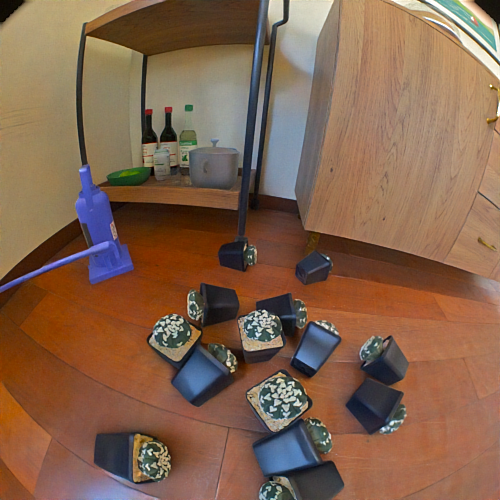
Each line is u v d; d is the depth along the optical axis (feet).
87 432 0.589
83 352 0.942
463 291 1.841
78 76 0.873
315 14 1.081
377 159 1.223
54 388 0.694
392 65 0.713
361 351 1.064
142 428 0.703
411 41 0.493
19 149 0.833
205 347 1.141
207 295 1.194
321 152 1.316
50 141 1.173
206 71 1.838
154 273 1.620
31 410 0.517
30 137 0.901
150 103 2.143
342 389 0.966
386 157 1.193
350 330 1.320
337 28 0.663
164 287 1.503
